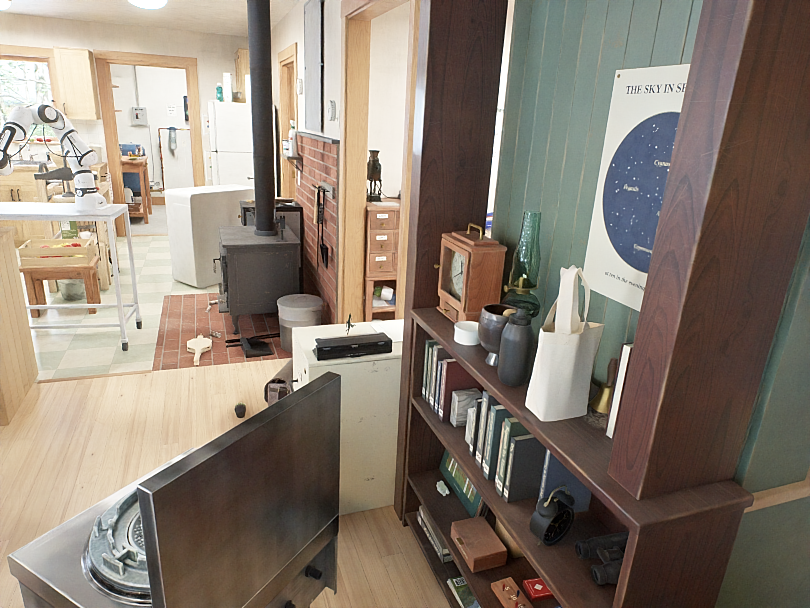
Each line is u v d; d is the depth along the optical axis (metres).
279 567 1.435
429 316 1.913
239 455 1.205
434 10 1.676
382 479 2.327
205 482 1.129
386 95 3.673
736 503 1.035
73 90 6.008
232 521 1.230
